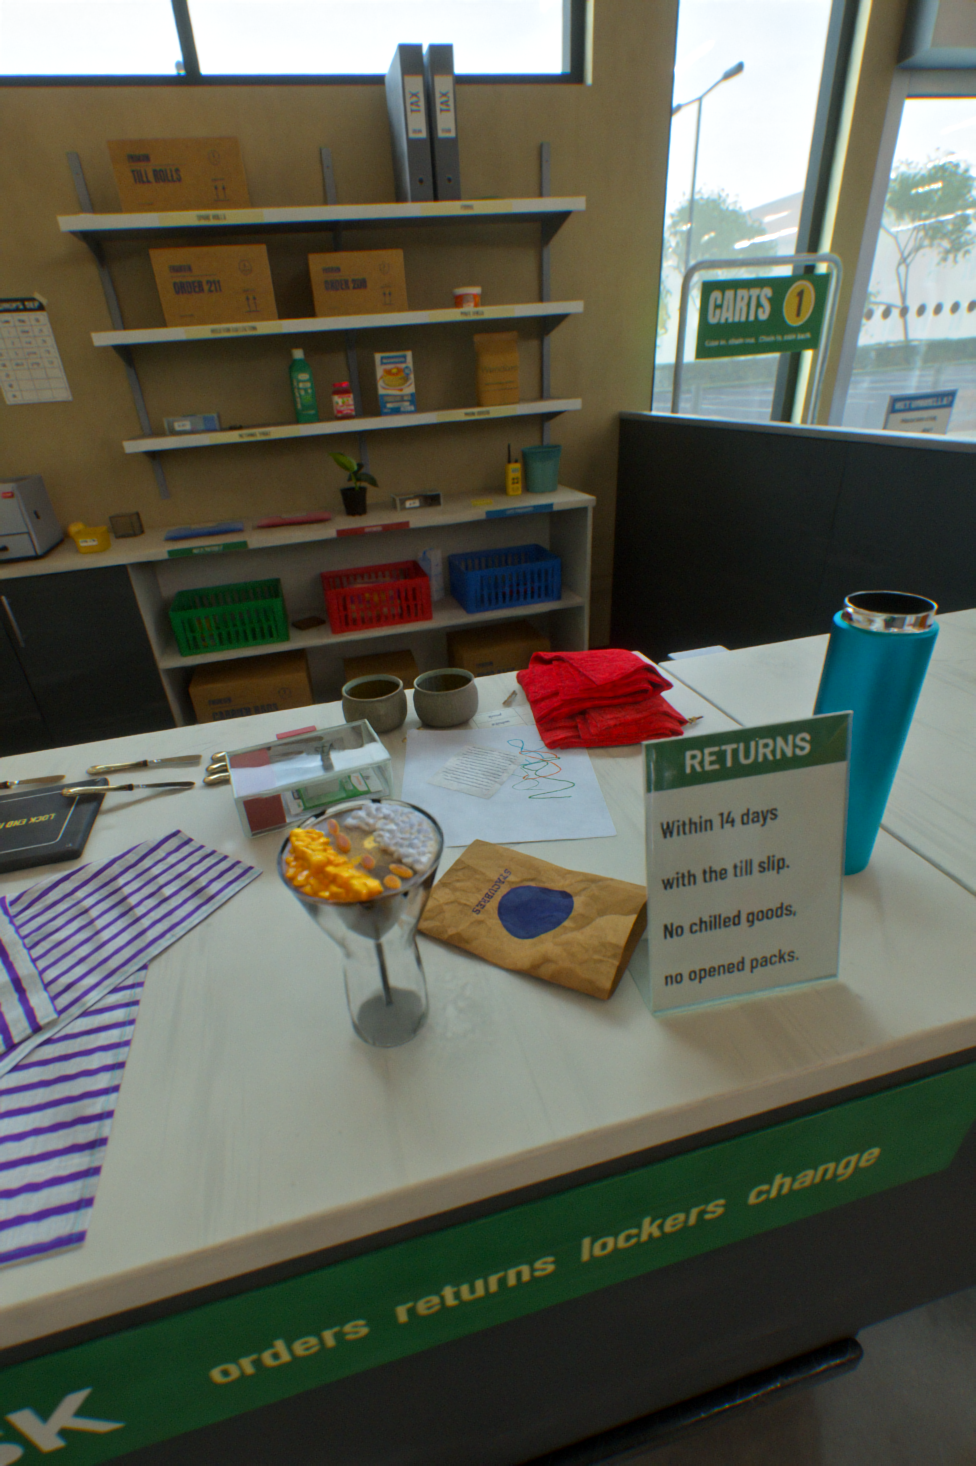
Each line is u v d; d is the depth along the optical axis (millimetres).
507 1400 688
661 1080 458
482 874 640
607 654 952
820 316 2677
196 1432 554
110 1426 506
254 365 2397
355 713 903
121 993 556
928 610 523
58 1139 450
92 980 569
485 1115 445
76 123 2003
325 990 546
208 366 2365
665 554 2631
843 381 2995
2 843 737
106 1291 381
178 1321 461
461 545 2872
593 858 665
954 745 797
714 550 2316
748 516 2112
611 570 3110
